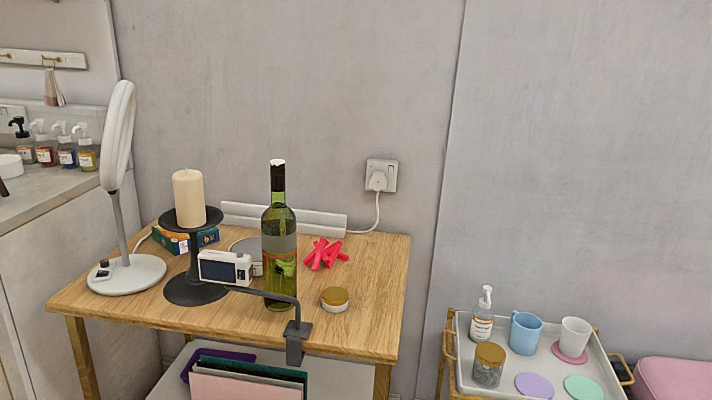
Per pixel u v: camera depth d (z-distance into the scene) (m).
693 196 1.196
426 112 1.233
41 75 1.350
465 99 1.196
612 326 1.374
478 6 1.110
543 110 1.176
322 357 1.609
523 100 1.174
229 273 0.911
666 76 1.102
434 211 1.336
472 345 1.253
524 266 1.347
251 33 1.229
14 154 1.402
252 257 1.120
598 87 1.135
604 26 1.083
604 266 1.307
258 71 1.264
